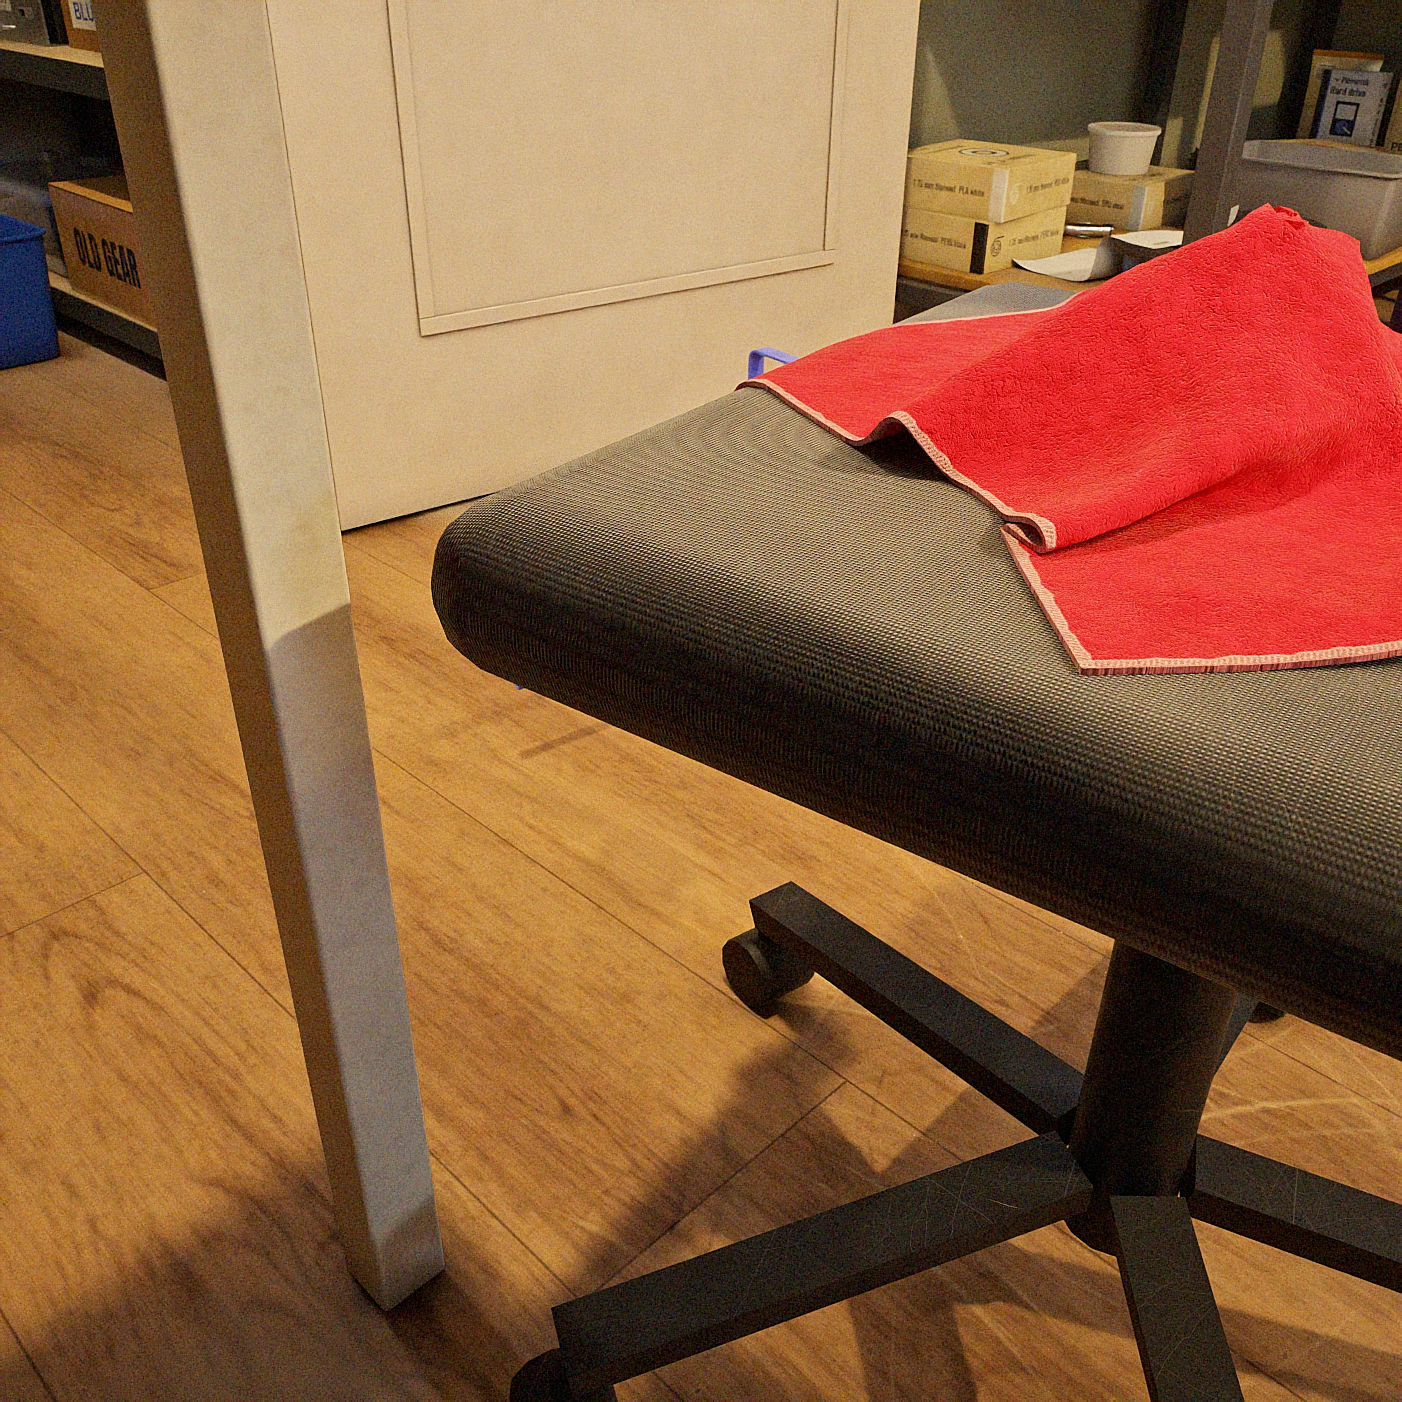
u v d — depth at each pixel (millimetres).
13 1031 883
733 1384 677
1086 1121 642
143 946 955
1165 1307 590
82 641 1347
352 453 1535
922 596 379
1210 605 363
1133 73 2537
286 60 1314
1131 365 440
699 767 1161
